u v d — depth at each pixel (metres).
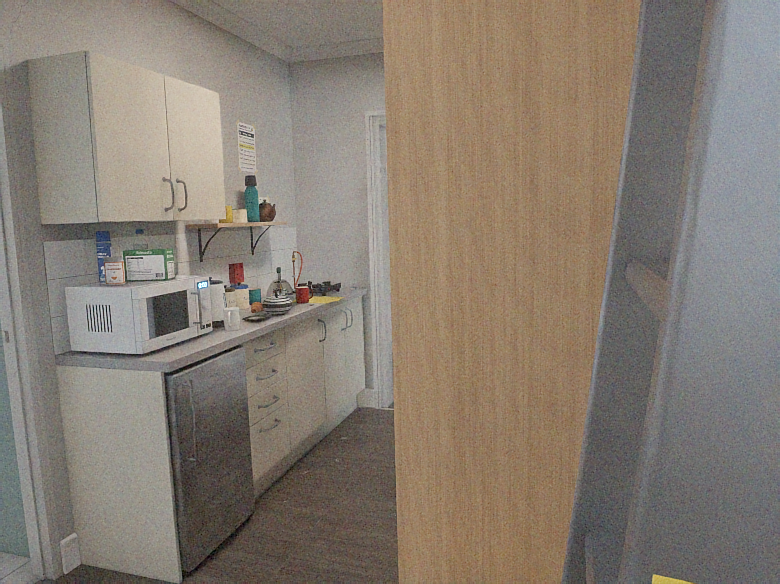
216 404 2.449
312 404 3.473
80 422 2.319
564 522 0.941
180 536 2.274
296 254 4.389
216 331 2.734
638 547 0.233
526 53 0.866
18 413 2.229
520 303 0.917
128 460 2.271
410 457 1.005
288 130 4.254
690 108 0.504
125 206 2.274
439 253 0.944
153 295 2.280
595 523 0.576
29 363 2.202
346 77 4.133
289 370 3.181
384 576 2.299
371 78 4.081
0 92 2.069
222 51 3.427
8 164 2.106
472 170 0.912
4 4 2.077
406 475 1.012
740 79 0.201
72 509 2.396
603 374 0.555
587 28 0.837
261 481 3.027
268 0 3.216
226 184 3.491
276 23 3.601
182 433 2.231
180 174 2.598
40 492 2.267
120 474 2.293
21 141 2.161
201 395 2.347
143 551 2.311
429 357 0.972
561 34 0.848
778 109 0.199
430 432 0.989
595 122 0.850
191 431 2.285
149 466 2.244
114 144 2.212
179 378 2.212
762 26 0.197
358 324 4.222
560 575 0.954
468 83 0.896
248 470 2.700
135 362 2.198
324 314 3.632
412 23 0.909
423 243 0.950
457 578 1.009
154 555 2.297
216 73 3.372
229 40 3.496
